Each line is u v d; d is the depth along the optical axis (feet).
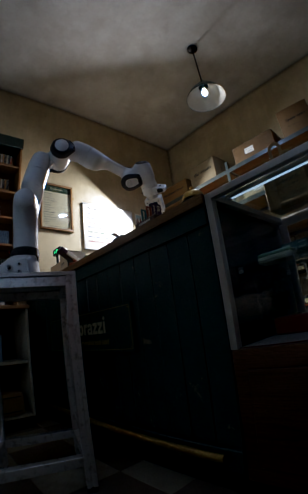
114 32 7.172
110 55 7.924
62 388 5.339
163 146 13.045
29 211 3.856
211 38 7.723
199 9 6.757
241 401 2.463
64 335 4.291
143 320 3.666
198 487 2.699
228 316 2.685
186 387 3.035
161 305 3.439
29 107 8.860
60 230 8.442
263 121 9.686
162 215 3.452
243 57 8.506
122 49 7.779
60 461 2.791
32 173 4.154
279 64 8.841
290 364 2.174
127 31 7.203
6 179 7.679
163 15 6.847
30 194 3.828
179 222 3.303
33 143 8.633
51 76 8.266
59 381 5.458
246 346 2.574
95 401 4.382
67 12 6.341
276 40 7.864
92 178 9.897
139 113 10.689
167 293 3.382
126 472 3.255
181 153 12.701
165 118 11.177
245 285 3.167
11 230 7.413
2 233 6.864
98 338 4.369
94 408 4.392
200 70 8.945
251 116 10.077
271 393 2.243
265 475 2.162
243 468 2.344
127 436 3.356
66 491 2.857
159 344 3.408
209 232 3.006
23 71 7.832
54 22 6.535
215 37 7.695
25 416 5.288
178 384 3.112
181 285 3.231
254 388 2.369
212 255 2.950
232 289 2.768
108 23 6.866
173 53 8.160
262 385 2.316
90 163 4.702
